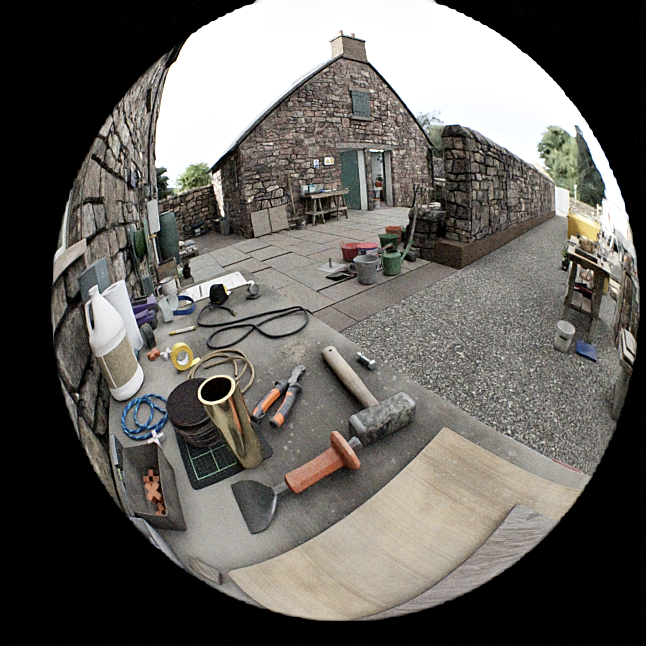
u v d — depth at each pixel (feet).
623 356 2.261
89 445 0.722
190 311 2.986
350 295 9.581
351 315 8.289
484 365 5.588
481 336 6.605
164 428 1.397
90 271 1.672
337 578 0.609
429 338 6.834
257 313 2.880
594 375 3.980
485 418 4.251
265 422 1.539
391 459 1.253
